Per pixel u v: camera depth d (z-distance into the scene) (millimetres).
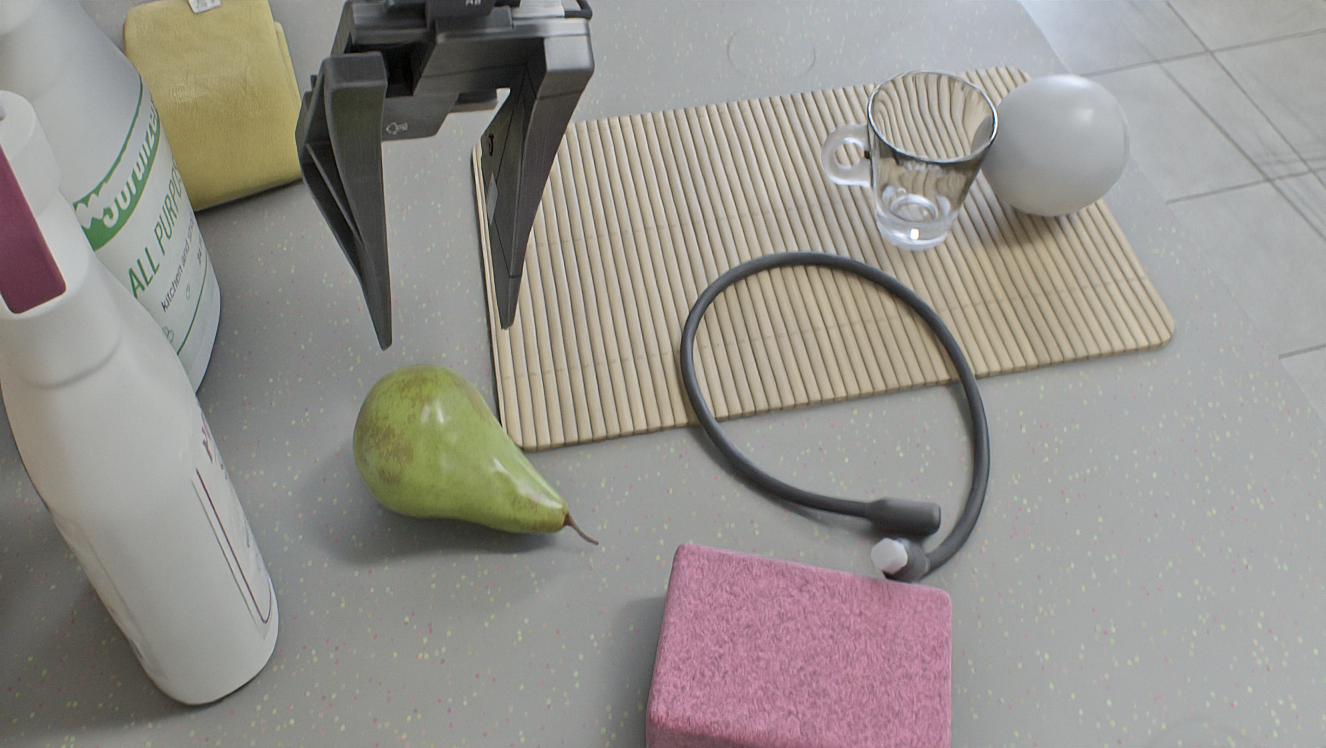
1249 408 528
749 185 614
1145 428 521
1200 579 474
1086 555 481
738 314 558
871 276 567
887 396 532
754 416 525
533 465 509
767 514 493
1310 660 452
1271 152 2064
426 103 459
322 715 439
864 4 721
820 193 611
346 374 540
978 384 537
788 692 407
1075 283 571
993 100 658
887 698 406
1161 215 606
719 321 555
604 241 589
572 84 431
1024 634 459
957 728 435
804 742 397
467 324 559
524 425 517
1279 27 2294
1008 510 495
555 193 610
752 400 526
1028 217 600
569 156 628
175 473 364
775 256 573
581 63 424
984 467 500
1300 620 463
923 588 433
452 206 609
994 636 459
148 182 474
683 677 411
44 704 441
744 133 640
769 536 487
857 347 546
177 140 596
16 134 308
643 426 517
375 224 441
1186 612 465
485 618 463
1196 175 2027
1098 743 432
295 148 606
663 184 615
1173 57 2234
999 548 483
